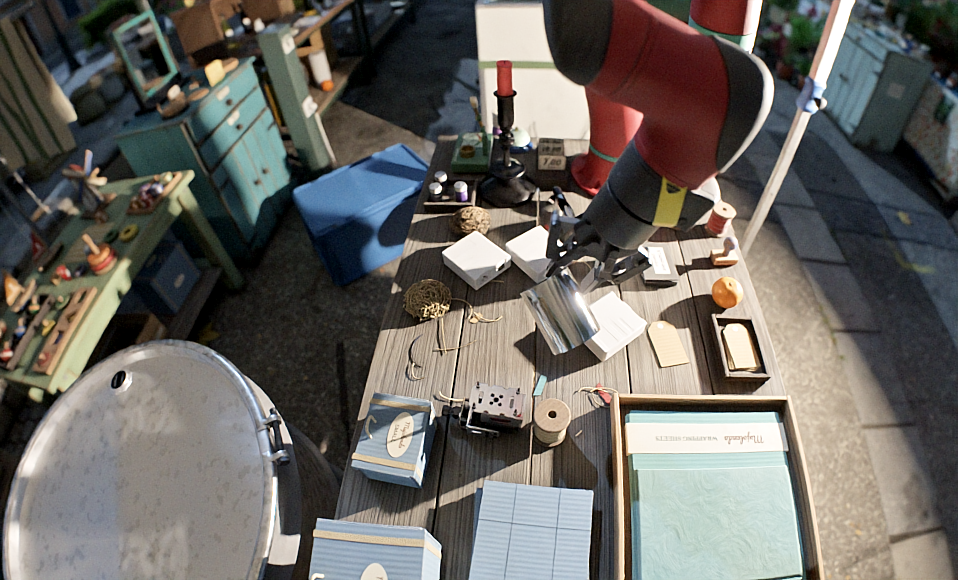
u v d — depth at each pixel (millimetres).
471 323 773
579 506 553
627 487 578
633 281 810
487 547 528
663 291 792
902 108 2218
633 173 382
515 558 518
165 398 659
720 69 274
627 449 603
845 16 628
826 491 1226
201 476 575
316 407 1572
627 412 647
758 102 281
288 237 2162
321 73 2694
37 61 856
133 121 1467
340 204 1780
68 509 527
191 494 557
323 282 1950
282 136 2391
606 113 824
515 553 522
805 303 1723
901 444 1273
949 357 1464
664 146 342
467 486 602
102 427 624
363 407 685
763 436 588
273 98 2251
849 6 608
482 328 765
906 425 1321
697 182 358
